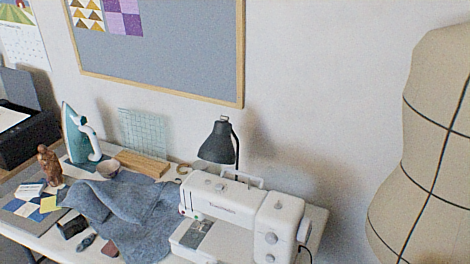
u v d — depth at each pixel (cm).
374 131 114.2
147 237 121.8
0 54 183.3
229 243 112.5
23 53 173.6
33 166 168.4
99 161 161.3
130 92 154.9
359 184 126.9
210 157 111.2
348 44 104.1
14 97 178.1
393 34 97.5
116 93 159.2
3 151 152.8
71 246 123.1
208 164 156.2
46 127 169.9
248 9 112.1
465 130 68.8
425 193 83.8
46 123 169.4
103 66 151.2
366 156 120.0
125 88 155.0
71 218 134.1
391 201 93.0
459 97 67.5
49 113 171.4
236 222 101.5
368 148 118.2
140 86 147.0
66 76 168.7
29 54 171.9
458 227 80.5
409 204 87.8
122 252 114.5
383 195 96.7
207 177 108.1
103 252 115.7
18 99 177.3
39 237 126.1
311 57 111.0
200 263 113.5
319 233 126.1
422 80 74.5
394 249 93.3
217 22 117.0
